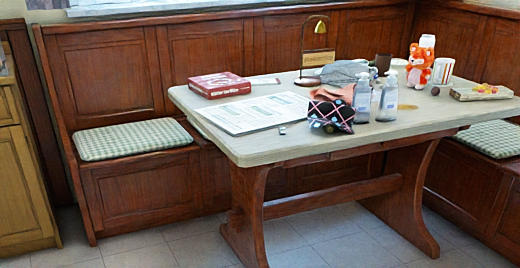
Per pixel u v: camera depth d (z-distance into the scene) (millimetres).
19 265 2316
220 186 2572
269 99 1883
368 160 2886
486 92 1829
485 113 1766
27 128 2104
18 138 2041
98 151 2206
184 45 2504
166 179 2423
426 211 2675
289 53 2755
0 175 2097
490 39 2513
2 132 2004
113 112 2555
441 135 1921
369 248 2384
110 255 2373
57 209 2765
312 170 2755
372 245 2406
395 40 2980
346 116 1618
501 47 2469
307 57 2031
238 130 1609
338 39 2823
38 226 2300
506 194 2162
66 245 2453
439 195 2565
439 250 2281
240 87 1967
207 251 2387
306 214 2670
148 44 2430
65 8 2269
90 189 2292
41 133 2518
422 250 2340
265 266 2076
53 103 2345
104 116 2541
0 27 2186
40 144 2547
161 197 2469
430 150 2143
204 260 2324
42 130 2512
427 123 1685
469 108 1791
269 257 2335
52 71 2327
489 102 1845
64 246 2446
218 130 1646
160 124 2480
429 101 1867
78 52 2329
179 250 2398
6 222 2223
